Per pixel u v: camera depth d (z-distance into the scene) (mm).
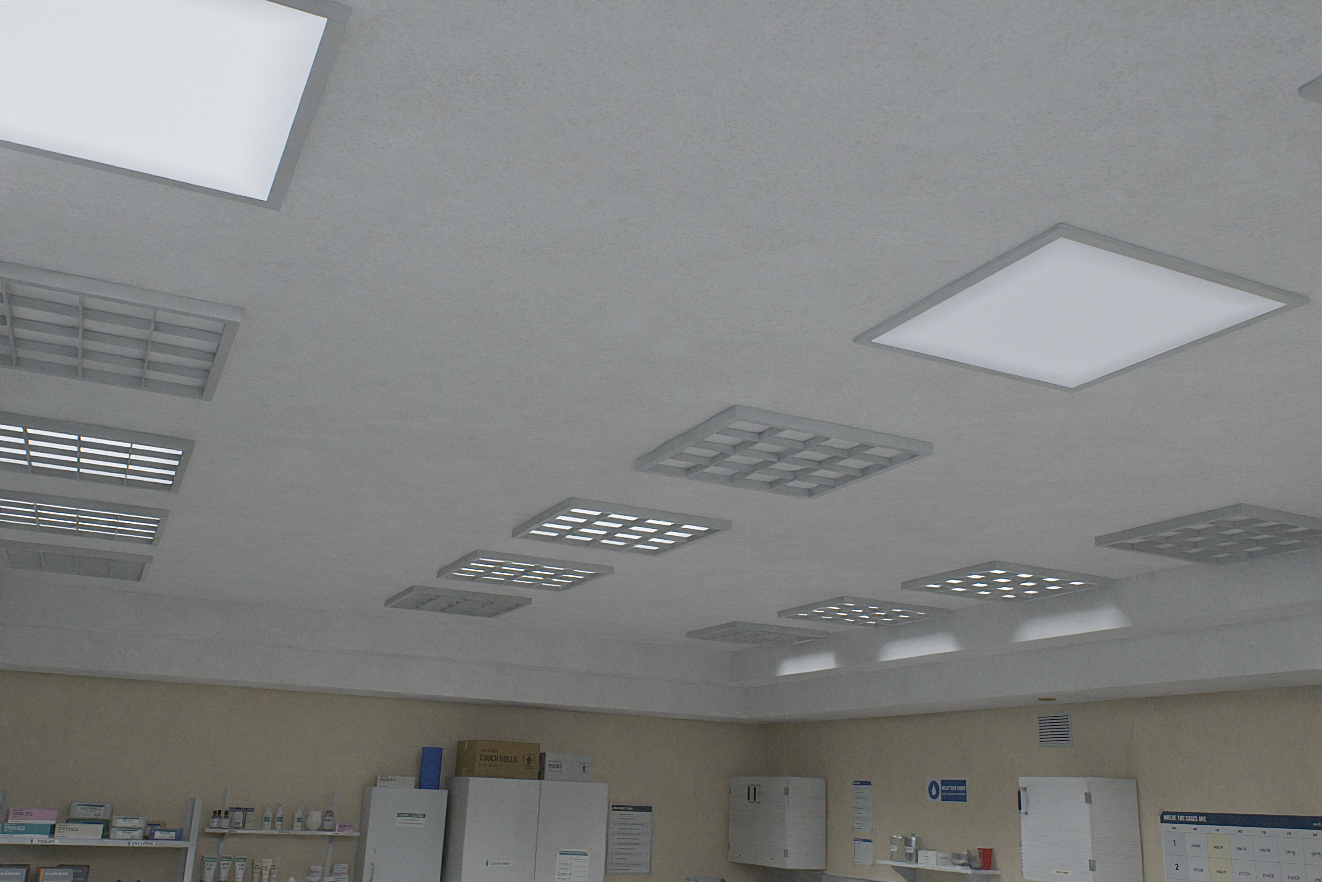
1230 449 3147
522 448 3405
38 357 2808
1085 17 1472
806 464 3366
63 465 3695
